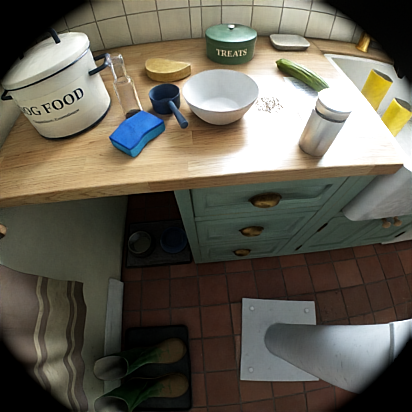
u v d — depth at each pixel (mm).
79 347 574
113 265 1107
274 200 529
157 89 476
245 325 1040
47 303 471
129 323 1070
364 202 552
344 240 984
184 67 522
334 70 565
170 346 966
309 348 532
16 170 418
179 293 1138
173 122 462
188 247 1252
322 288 1120
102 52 661
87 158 422
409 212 616
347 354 368
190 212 577
